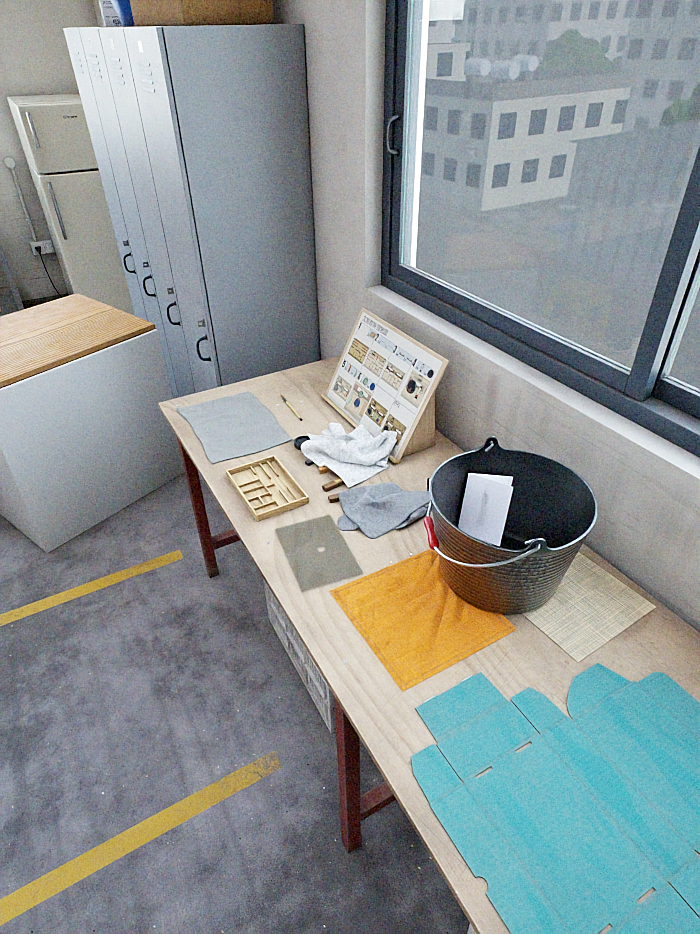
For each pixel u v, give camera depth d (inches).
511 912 32.83
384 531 57.41
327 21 68.02
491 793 37.76
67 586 95.14
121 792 69.30
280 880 61.87
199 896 60.96
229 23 71.53
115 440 103.50
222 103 72.12
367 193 71.78
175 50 67.27
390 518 58.81
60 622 89.36
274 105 75.05
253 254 83.36
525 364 59.73
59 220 152.48
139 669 82.43
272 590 52.04
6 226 172.12
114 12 96.11
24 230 174.67
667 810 36.87
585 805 37.13
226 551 100.72
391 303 73.89
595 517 45.21
